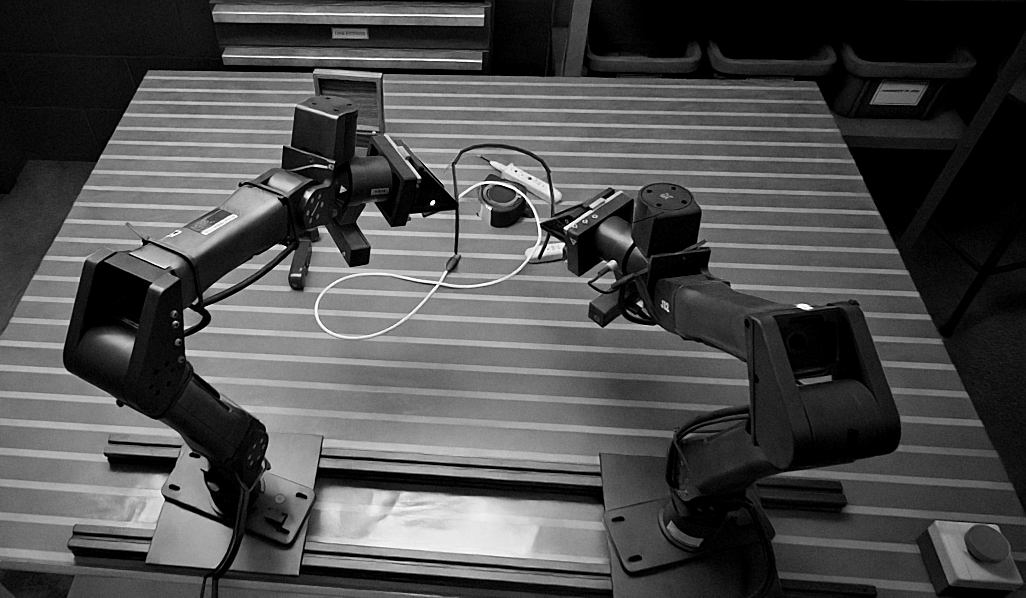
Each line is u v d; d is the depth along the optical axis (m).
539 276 1.277
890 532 0.960
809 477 1.014
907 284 1.230
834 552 0.946
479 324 1.213
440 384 1.140
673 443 0.851
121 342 0.673
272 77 1.716
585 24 1.646
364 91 1.454
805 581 0.895
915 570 0.927
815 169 1.427
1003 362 1.991
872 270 1.253
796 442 0.597
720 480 0.778
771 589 0.885
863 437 0.599
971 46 2.080
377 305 1.249
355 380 1.151
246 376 1.165
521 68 2.276
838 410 0.602
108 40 2.359
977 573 0.870
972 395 1.929
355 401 1.126
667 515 0.912
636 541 0.920
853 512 0.979
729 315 0.711
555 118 1.568
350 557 0.944
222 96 1.674
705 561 0.910
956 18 2.029
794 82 1.615
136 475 1.060
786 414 0.602
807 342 0.654
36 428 1.119
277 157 1.522
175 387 0.706
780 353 0.617
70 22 2.327
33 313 1.271
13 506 1.037
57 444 1.099
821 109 1.549
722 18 2.010
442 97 1.635
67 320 1.257
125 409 1.135
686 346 1.167
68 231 1.403
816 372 0.643
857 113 1.809
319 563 0.935
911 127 1.789
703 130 1.520
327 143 0.862
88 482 1.056
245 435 0.892
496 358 1.167
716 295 0.769
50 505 1.035
